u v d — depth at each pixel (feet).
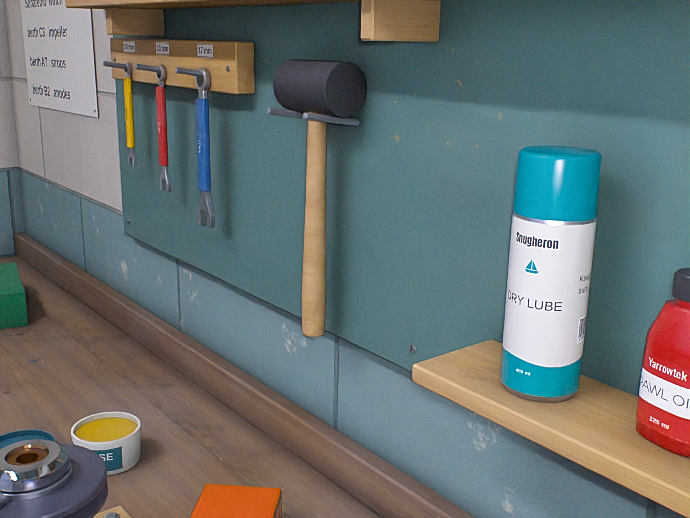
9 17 6.176
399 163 2.767
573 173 1.934
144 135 4.383
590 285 2.218
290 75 2.886
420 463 3.038
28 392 4.157
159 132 3.920
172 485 3.325
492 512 2.767
